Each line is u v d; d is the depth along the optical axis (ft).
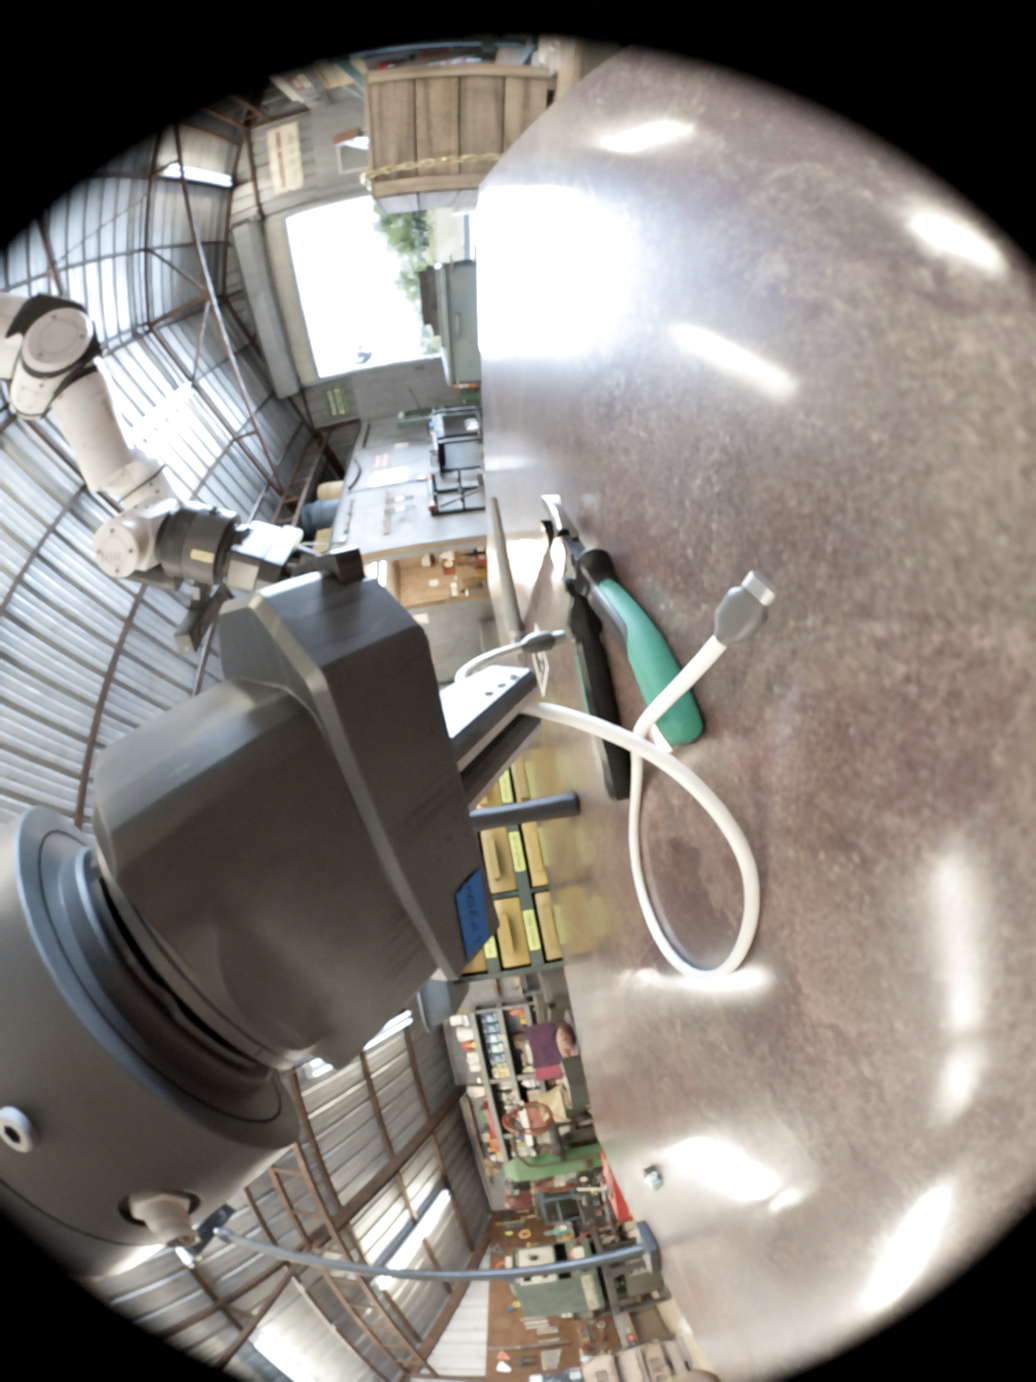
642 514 0.483
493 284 0.873
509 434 1.240
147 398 7.115
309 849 0.190
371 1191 7.610
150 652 8.829
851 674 0.218
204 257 5.180
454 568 23.623
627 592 0.595
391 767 0.221
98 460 0.611
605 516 0.608
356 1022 0.229
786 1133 0.229
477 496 15.942
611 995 1.040
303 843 0.187
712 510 0.335
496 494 1.871
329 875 0.203
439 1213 10.129
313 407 18.324
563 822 1.495
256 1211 3.840
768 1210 0.187
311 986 0.195
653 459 0.410
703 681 0.430
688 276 0.192
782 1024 0.291
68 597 5.746
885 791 0.196
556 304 0.493
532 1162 6.231
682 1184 0.452
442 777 0.260
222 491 12.318
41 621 4.923
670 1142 0.552
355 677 0.190
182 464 9.753
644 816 0.675
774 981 0.316
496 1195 14.176
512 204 0.418
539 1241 10.019
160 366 7.071
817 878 0.267
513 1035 19.130
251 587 1.162
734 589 0.291
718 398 0.258
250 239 5.603
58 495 4.726
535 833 3.201
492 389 1.384
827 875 0.255
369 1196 7.271
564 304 0.464
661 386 0.332
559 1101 12.326
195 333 8.293
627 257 0.246
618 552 0.594
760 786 0.348
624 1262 3.836
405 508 15.583
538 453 0.922
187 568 1.016
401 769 0.228
